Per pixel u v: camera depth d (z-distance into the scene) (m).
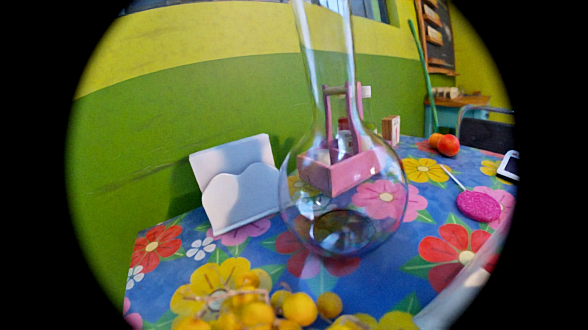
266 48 0.445
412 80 0.882
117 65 0.276
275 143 0.530
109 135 0.302
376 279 0.166
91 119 0.271
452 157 0.369
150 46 0.304
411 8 0.766
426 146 0.457
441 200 0.250
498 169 0.253
